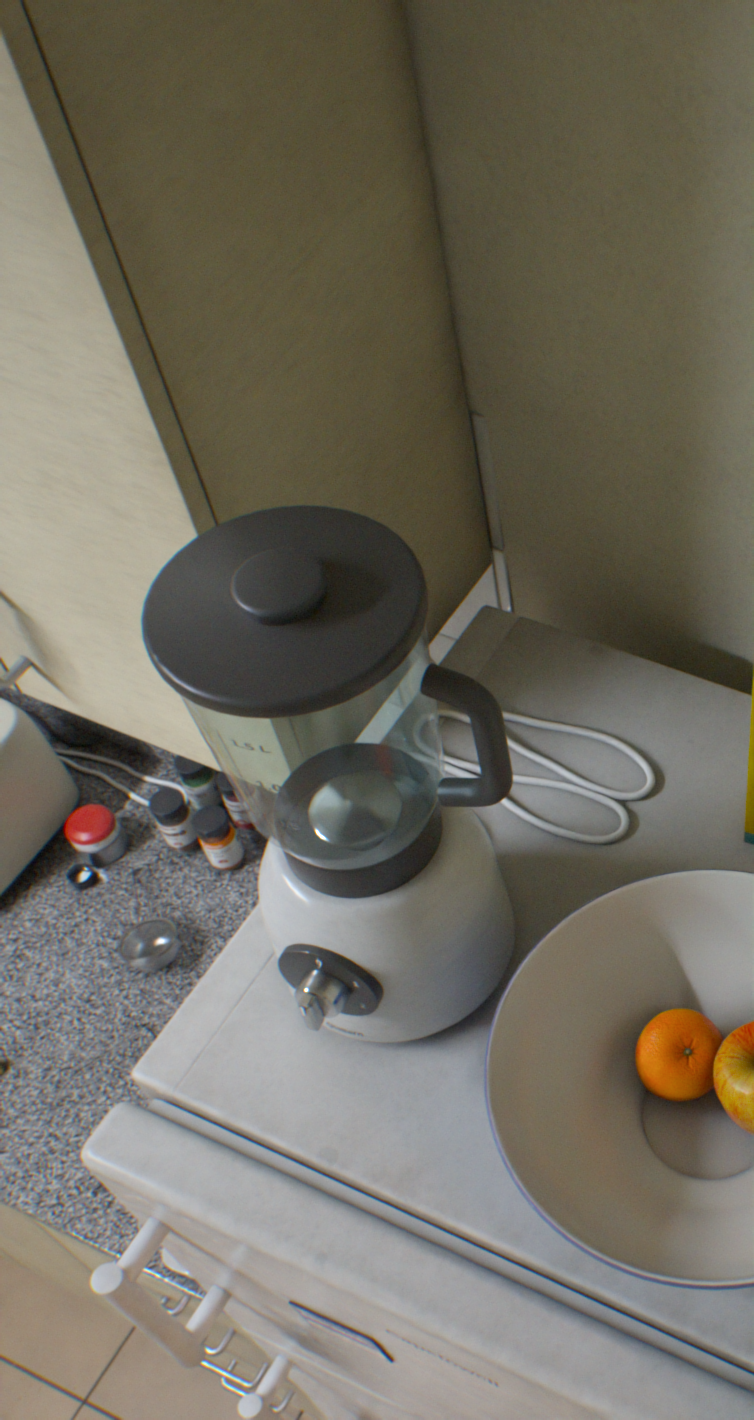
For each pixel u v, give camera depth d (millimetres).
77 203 705
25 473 914
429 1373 1007
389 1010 936
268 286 861
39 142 676
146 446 834
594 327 1037
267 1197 921
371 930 881
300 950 891
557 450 1153
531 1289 897
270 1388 1280
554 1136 899
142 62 710
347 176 895
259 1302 1091
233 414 873
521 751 1130
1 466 920
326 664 701
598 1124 924
